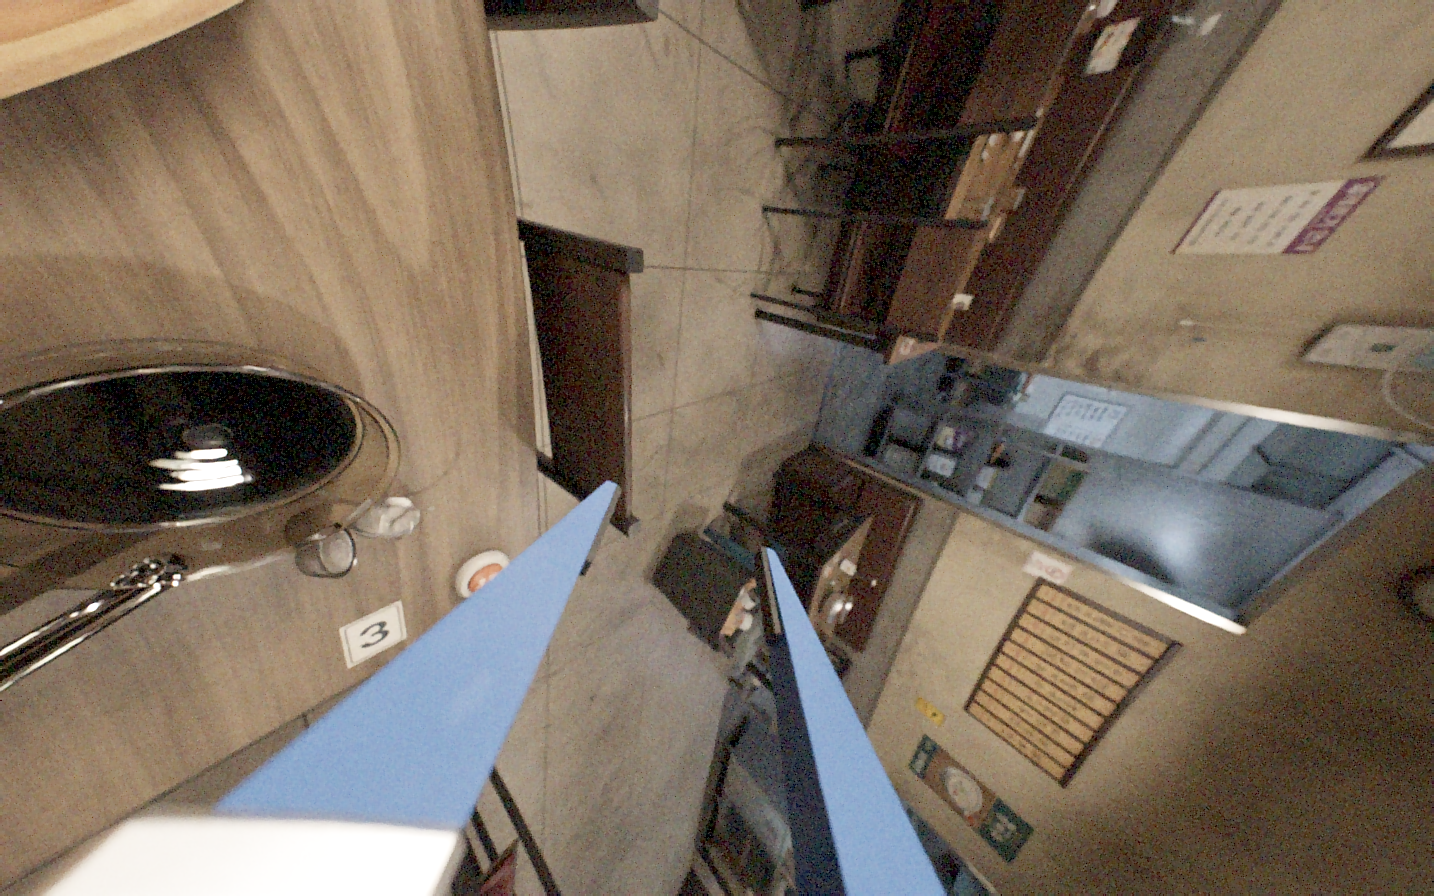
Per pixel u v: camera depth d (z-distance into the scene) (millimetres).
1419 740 2035
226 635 426
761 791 4326
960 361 6527
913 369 4896
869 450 4866
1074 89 1973
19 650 338
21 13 274
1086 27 1666
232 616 422
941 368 6053
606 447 532
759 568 127
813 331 1869
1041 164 2063
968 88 1898
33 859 421
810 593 2255
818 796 76
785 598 116
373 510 458
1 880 416
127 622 384
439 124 385
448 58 379
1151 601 2312
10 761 385
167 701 423
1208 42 1848
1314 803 2247
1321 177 1779
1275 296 1871
